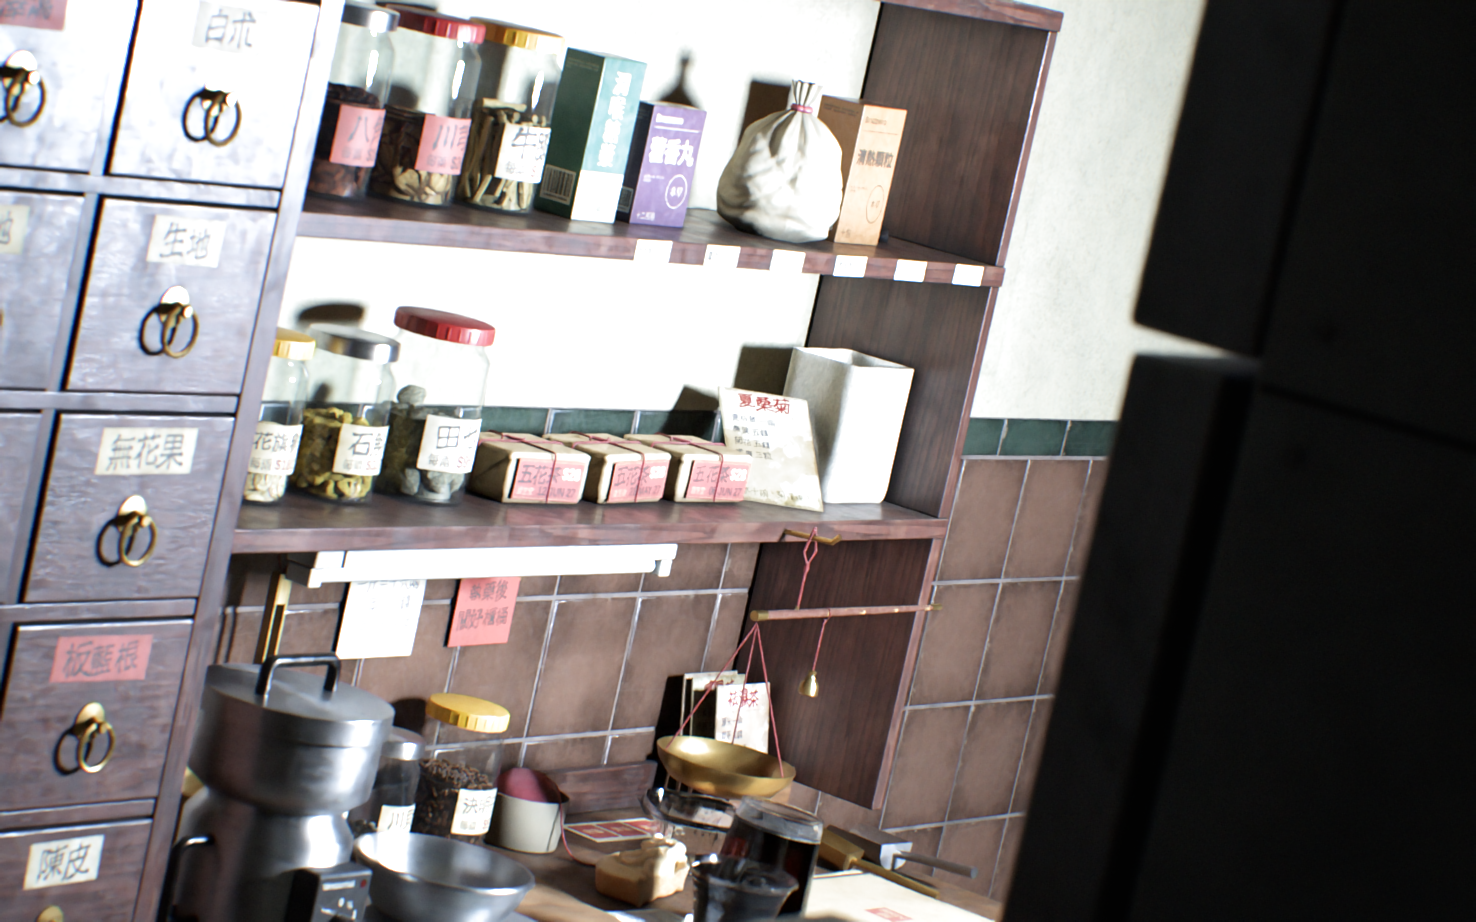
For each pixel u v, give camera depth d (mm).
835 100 4572
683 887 4479
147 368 3347
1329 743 1693
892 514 4710
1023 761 5524
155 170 3296
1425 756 1670
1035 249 5217
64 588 3334
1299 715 1700
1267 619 1708
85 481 3322
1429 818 1669
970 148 4735
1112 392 5464
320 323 4047
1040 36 4687
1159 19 5318
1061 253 5270
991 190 4720
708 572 4814
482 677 4516
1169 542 1735
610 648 4695
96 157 3245
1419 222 1673
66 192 3239
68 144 3211
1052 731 1764
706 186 4618
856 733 4811
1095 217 5315
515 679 4565
